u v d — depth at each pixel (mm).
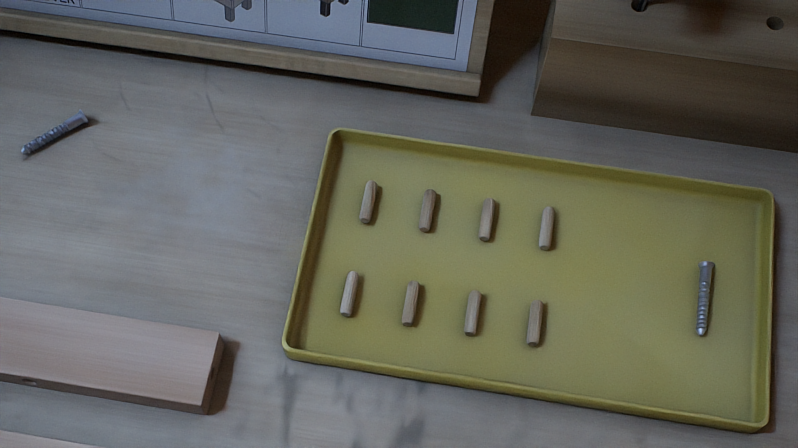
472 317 515
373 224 547
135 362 500
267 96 583
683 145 569
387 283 533
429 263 537
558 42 513
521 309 527
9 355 502
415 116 577
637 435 503
